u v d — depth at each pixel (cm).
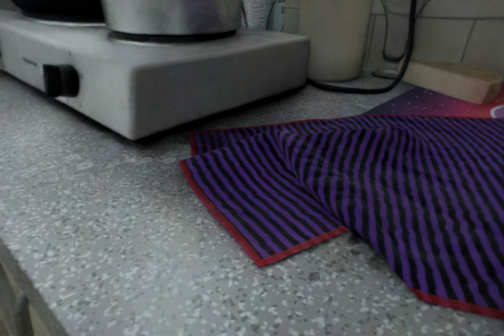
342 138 30.4
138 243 21.4
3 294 83.4
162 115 33.5
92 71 34.3
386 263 20.2
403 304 17.7
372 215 22.0
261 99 43.4
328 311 17.2
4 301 84.9
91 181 27.8
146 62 31.1
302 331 16.3
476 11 52.9
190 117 36.0
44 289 18.4
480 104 44.3
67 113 41.0
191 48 37.2
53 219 23.5
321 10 50.5
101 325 16.5
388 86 49.5
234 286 18.5
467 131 36.3
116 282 18.7
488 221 23.1
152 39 38.1
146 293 18.1
